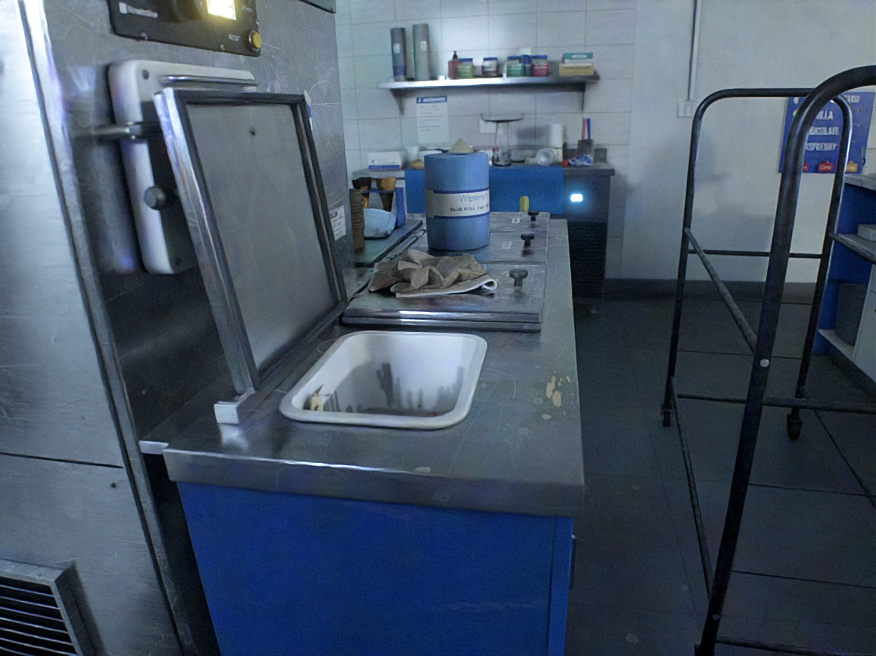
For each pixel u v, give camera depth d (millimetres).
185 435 622
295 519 606
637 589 1531
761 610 1440
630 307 3719
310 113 1039
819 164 3497
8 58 497
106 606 737
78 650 755
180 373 697
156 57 629
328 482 571
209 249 572
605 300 3869
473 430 616
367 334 876
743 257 3802
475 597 600
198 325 731
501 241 1355
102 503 669
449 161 1213
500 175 3250
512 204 3295
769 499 1858
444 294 975
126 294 601
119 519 673
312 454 581
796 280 3790
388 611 629
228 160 621
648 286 3970
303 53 1000
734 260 3819
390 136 3937
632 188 3779
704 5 3341
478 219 1268
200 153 571
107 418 621
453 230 1262
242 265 634
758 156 3574
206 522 632
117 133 548
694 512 1498
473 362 764
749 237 3751
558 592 579
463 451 578
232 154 630
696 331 3288
